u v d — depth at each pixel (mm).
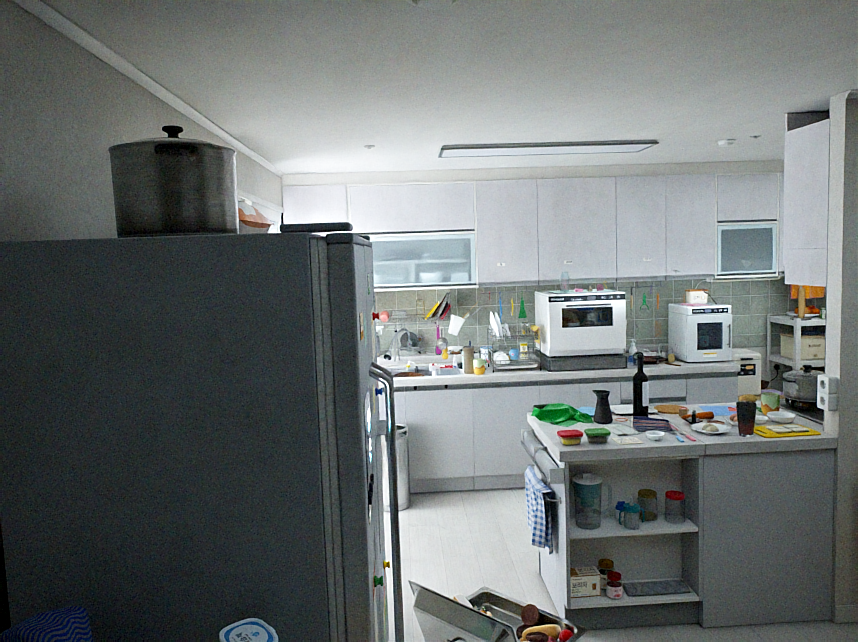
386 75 2256
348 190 4798
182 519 1268
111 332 1229
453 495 4665
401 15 1695
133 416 1245
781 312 5402
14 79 1443
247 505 1272
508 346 5308
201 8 1601
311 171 4698
